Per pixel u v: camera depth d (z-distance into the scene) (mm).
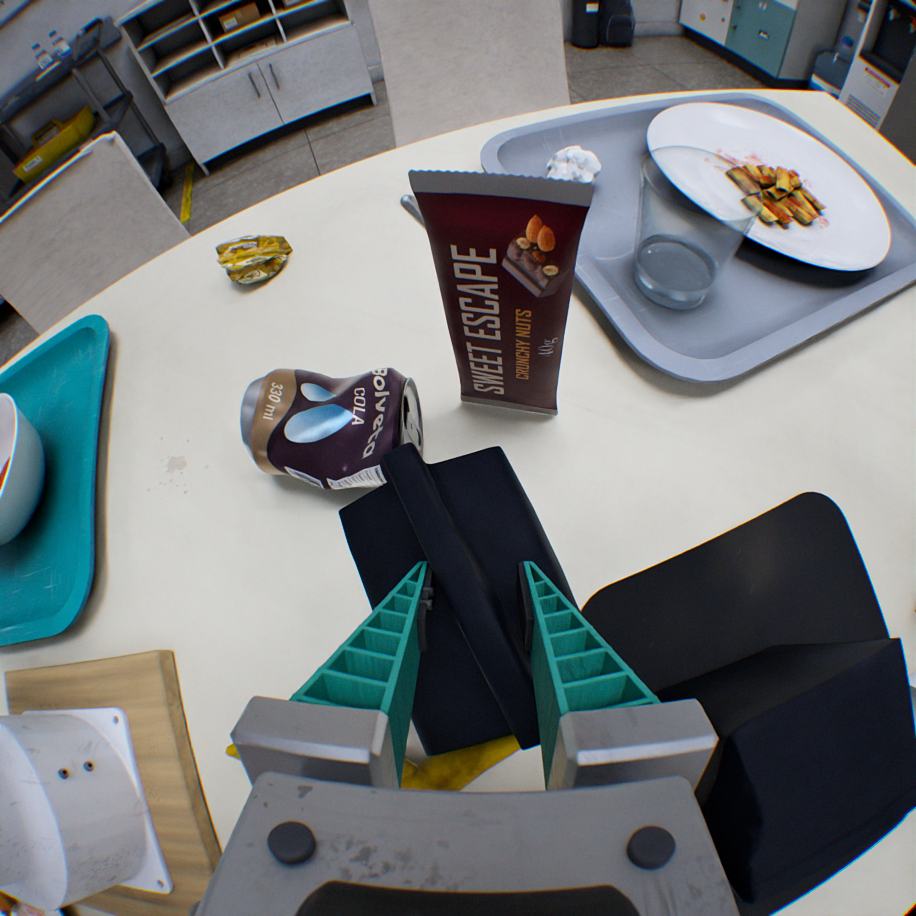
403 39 654
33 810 128
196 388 320
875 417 239
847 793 90
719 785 112
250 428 243
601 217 324
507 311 178
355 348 310
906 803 80
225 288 357
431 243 158
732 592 215
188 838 185
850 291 264
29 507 272
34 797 132
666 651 210
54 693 226
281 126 1732
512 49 706
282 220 381
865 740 96
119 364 347
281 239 342
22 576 279
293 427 239
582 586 234
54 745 165
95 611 264
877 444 232
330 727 65
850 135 362
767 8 1230
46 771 145
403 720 90
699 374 245
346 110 1780
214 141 1614
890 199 287
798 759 100
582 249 308
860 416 241
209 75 1361
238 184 1674
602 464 257
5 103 1058
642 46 1844
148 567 271
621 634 218
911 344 253
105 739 205
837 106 392
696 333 276
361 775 61
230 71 1358
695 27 1740
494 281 164
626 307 268
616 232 317
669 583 223
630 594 224
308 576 256
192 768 213
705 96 364
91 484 278
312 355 313
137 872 170
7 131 1133
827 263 260
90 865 132
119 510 291
